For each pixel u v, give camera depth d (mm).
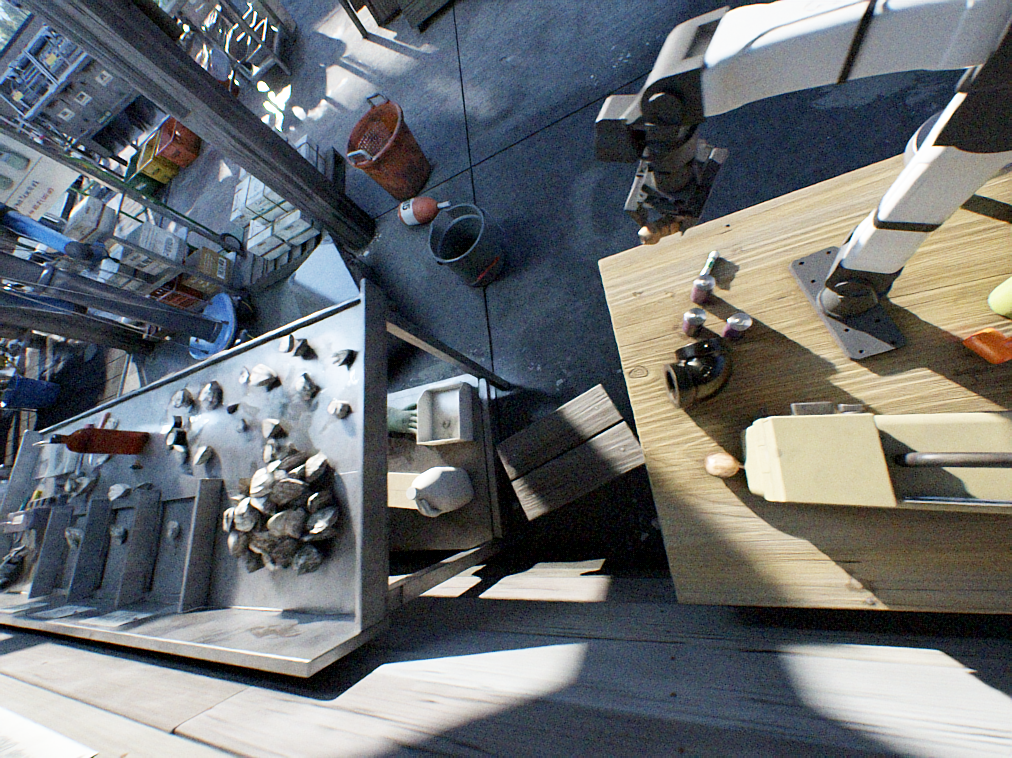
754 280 622
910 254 399
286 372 946
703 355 558
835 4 255
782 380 570
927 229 363
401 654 598
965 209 520
